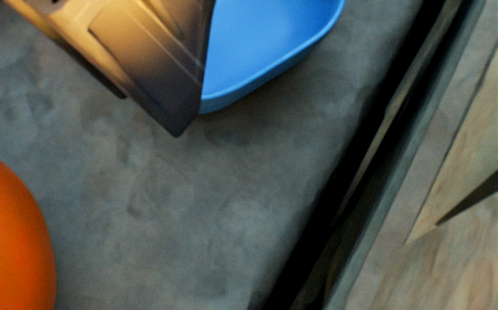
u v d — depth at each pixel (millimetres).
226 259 419
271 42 442
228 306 413
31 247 336
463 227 214
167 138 432
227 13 446
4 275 323
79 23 263
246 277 417
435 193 324
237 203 426
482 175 306
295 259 1253
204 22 315
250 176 430
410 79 1141
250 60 438
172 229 420
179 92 324
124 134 431
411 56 1353
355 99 447
